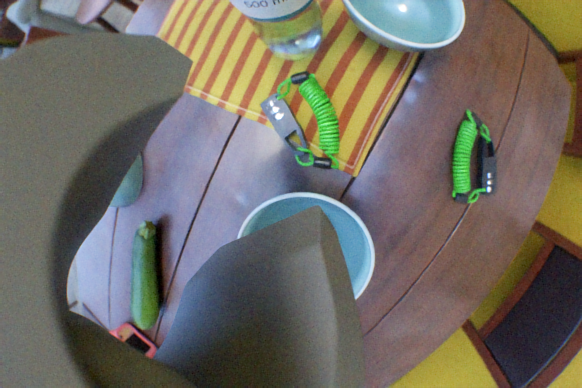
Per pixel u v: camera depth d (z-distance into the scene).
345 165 0.228
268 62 0.223
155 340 0.350
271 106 0.217
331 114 0.201
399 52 0.197
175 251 0.286
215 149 0.250
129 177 0.252
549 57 0.141
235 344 0.053
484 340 0.400
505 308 0.400
